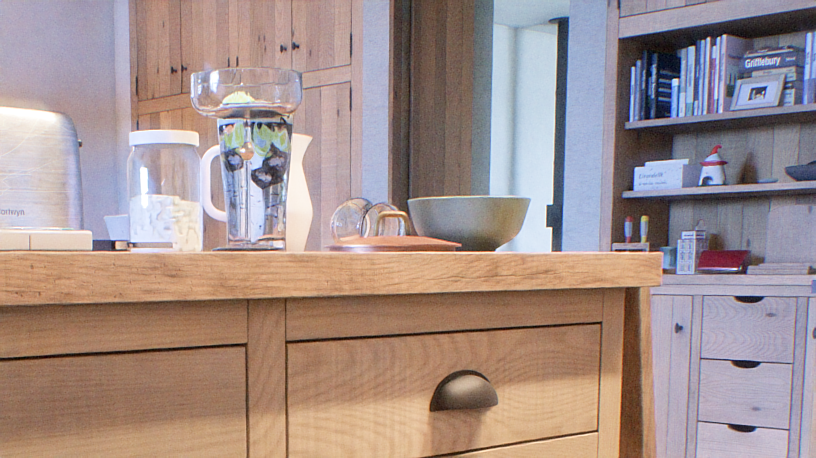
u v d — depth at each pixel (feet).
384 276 3.851
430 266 3.983
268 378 3.717
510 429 4.505
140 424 3.430
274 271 3.555
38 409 3.213
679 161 15.551
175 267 3.326
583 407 4.785
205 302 3.530
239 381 3.645
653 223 16.429
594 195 15.954
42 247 3.504
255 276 3.511
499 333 4.403
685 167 15.381
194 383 3.537
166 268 3.307
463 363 4.293
